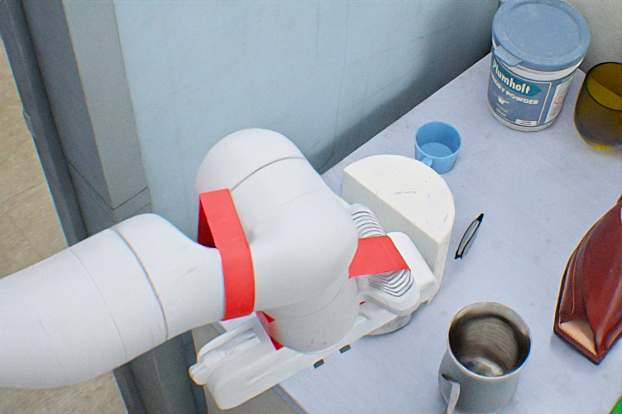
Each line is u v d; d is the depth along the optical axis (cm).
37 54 90.2
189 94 98.4
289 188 58.1
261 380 79.0
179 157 103.6
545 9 119.0
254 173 58.4
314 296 65.7
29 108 97.1
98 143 91.1
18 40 87.9
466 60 140.6
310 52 110.0
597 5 123.2
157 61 91.7
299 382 101.4
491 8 136.4
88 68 84.1
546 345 106.1
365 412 99.9
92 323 51.6
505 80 118.2
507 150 122.0
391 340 105.2
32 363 50.6
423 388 102.0
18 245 210.7
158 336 54.5
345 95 121.5
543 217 116.3
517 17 117.8
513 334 97.2
